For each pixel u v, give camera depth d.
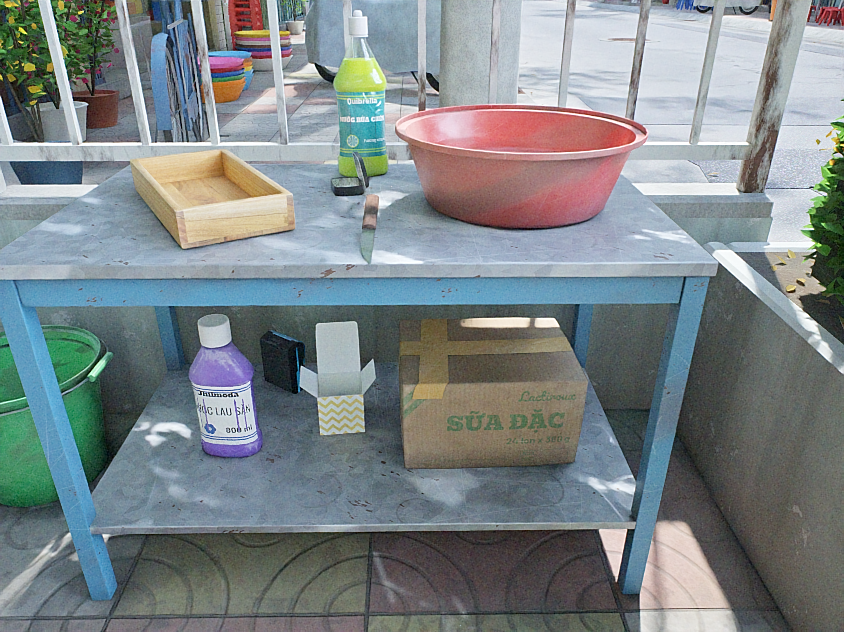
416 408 1.043
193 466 1.110
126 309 1.396
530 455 1.099
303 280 0.809
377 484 1.071
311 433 1.191
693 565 1.122
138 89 1.243
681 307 0.830
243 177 1.011
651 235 0.880
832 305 1.074
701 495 1.274
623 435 1.442
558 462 1.111
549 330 1.186
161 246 0.840
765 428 1.085
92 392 1.246
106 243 0.849
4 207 1.290
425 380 1.033
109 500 1.037
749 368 1.135
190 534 1.182
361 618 1.027
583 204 0.889
